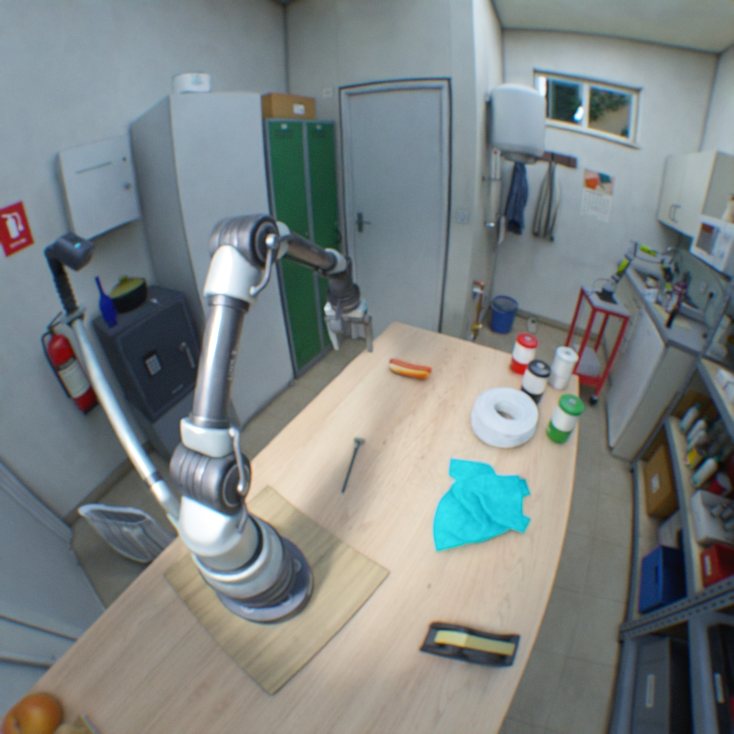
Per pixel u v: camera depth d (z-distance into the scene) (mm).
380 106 1611
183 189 1103
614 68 1235
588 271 2456
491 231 2461
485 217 2100
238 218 299
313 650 368
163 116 886
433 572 492
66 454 1226
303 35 1402
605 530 1236
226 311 303
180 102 866
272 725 255
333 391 905
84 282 1161
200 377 301
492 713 257
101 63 693
